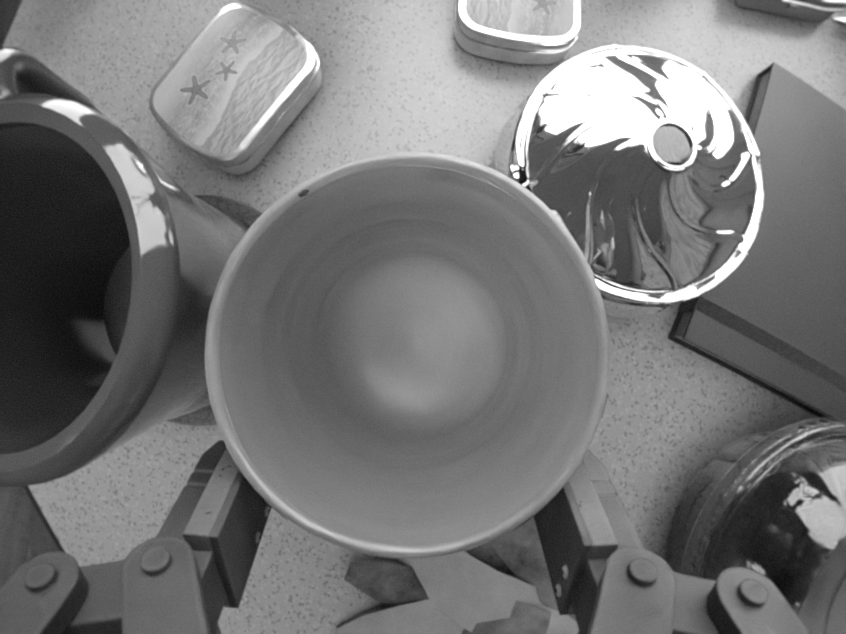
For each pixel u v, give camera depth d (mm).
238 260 89
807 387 177
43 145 98
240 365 99
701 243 141
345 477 110
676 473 187
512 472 101
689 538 157
